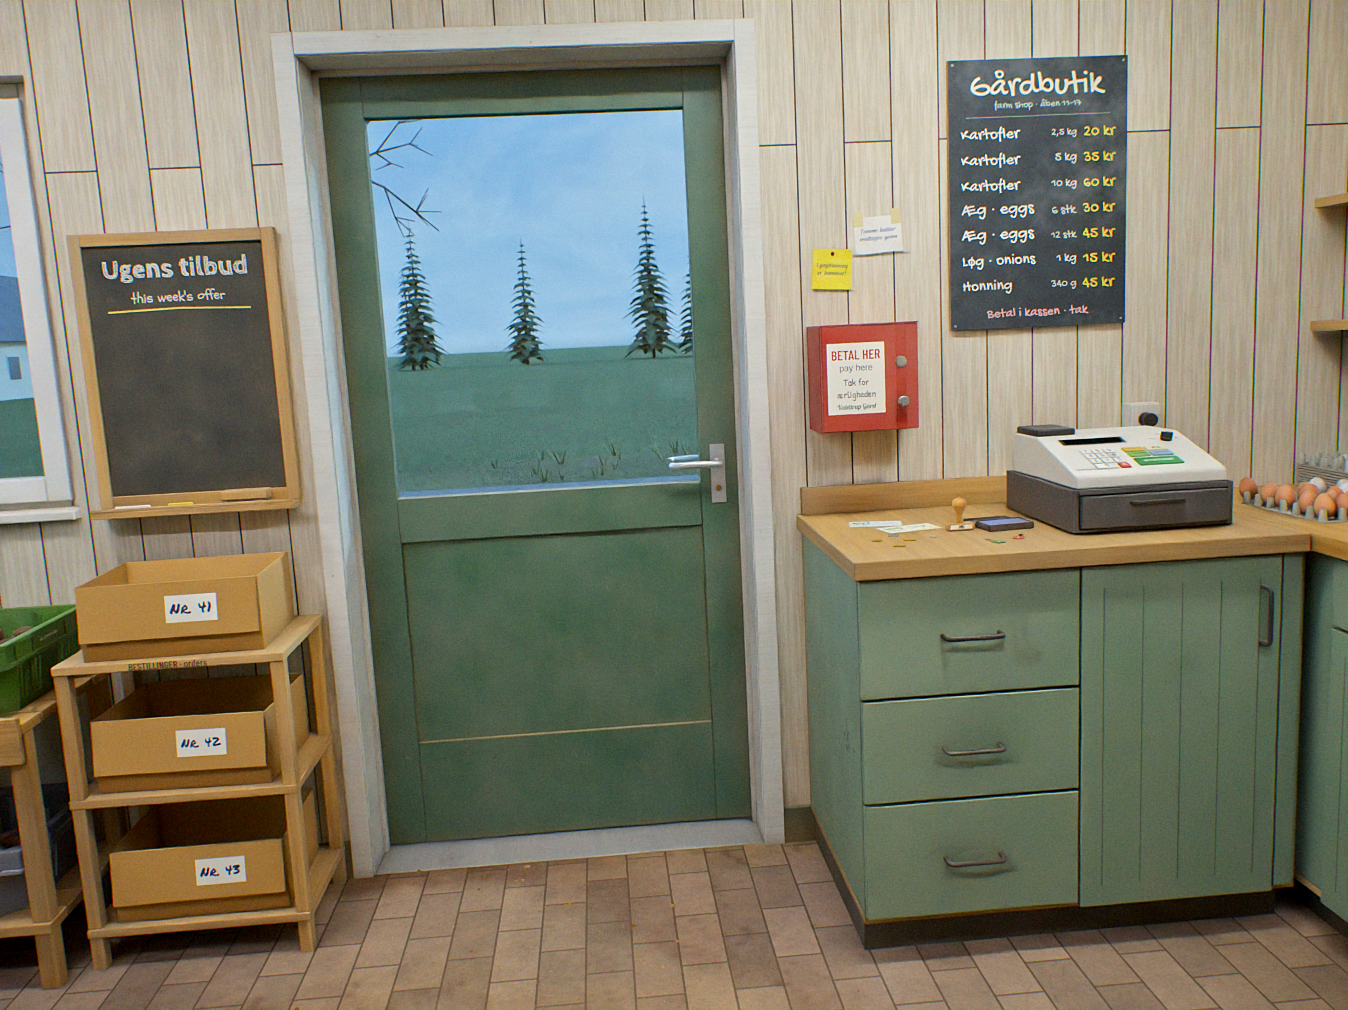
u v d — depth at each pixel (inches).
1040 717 91.24
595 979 93.68
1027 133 107.92
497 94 109.97
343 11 102.07
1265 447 115.08
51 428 107.26
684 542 118.46
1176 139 109.72
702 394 115.83
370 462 114.21
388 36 102.24
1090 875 93.67
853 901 99.64
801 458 111.47
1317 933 95.16
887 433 111.78
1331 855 91.14
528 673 119.23
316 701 109.78
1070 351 112.01
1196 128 109.71
